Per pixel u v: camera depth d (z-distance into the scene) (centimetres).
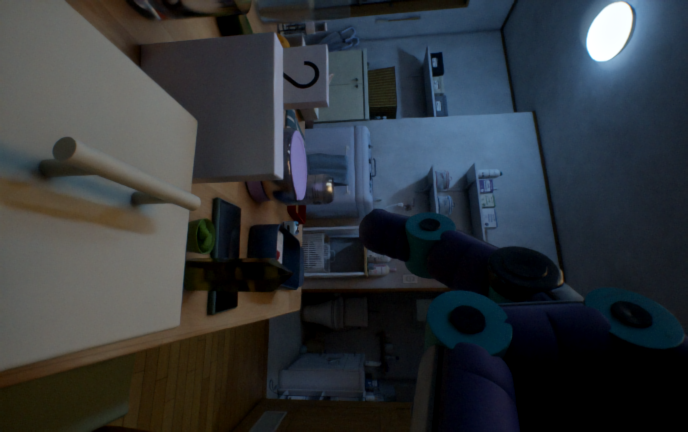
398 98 334.3
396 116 329.4
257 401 237.5
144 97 17.9
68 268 13.1
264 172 26.4
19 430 39.7
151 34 30.1
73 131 13.5
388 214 10.7
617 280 192.5
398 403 232.7
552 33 250.9
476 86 328.7
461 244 8.9
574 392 5.9
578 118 223.3
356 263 265.2
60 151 10.6
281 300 70.4
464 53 339.7
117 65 16.0
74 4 22.2
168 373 136.7
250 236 52.8
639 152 173.9
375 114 317.9
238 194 49.3
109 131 15.4
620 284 190.3
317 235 248.0
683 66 148.8
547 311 5.7
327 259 268.5
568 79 232.9
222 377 184.8
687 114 147.5
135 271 16.8
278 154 27.4
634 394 5.2
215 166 26.8
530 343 5.4
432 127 288.0
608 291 6.0
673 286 157.1
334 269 265.8
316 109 94.5
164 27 32.1
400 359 424.7
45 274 12.2
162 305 18.9
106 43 15.4
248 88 27.1
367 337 435.7
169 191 15.5
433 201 253.8
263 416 212.8
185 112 22.0
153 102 18.7
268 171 26.3
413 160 282.2
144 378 122.3
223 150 26.9
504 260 8.0
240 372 209.7
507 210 263.2
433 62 305.1
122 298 15.9
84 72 14.1
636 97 174.8
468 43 342.2
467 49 340.5
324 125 299.5
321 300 454.0
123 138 16.3
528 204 262.7
